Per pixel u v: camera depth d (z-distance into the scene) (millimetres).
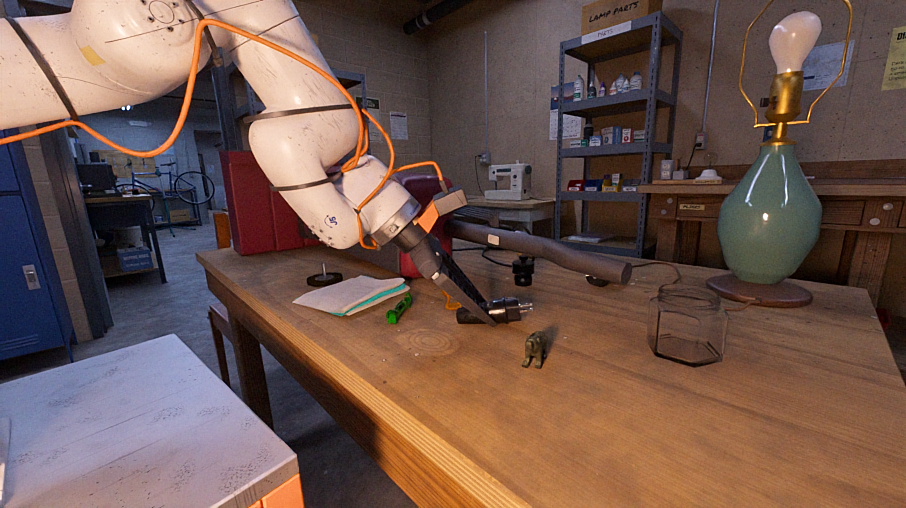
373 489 1114
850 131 1784
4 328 1773
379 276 791
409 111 3798
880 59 1676
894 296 1772
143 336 2303
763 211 531
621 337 464
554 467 263
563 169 2949
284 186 357
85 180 3113
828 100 1820
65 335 1940
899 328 1635
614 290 646
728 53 2071
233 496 208
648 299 596
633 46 2404
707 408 321
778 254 535
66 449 247
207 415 279
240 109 2512
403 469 373
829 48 1785
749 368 382
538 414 322
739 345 432
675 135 2335
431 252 439
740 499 232
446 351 443
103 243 5194
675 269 760
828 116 1829
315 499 1085
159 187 8123
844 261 1782
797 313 519
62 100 303
